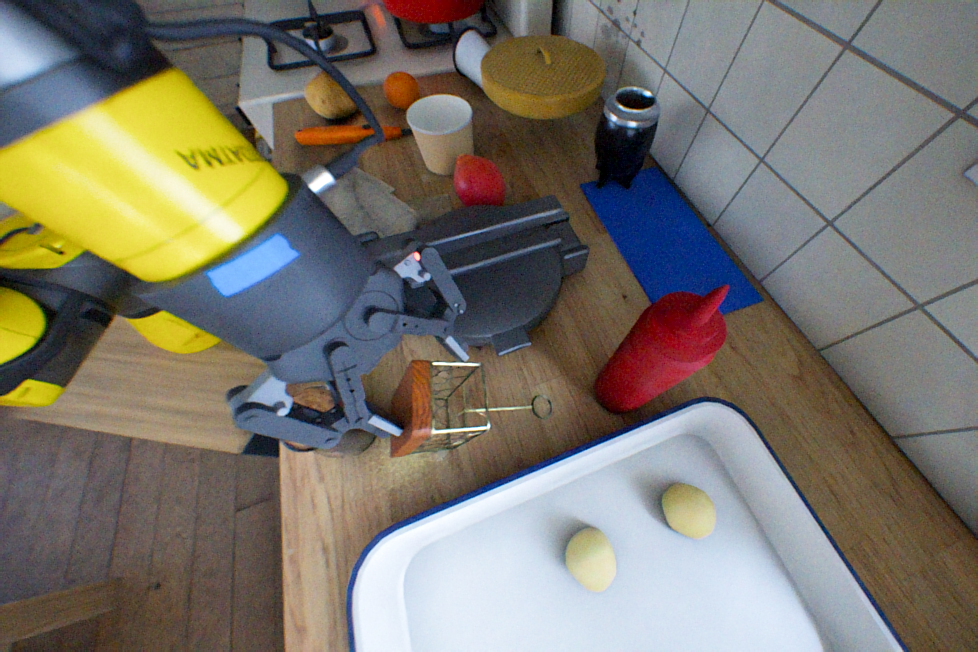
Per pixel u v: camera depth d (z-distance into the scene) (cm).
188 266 10.5
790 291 38.4
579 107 46.6
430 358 36.6
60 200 8.4
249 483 110.8
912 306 28.4
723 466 31.7
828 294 34.5
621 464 31.6
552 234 37.9
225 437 43.9
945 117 23.4
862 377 34.0
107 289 37.1
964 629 26.4
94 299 36.1
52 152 7.8
